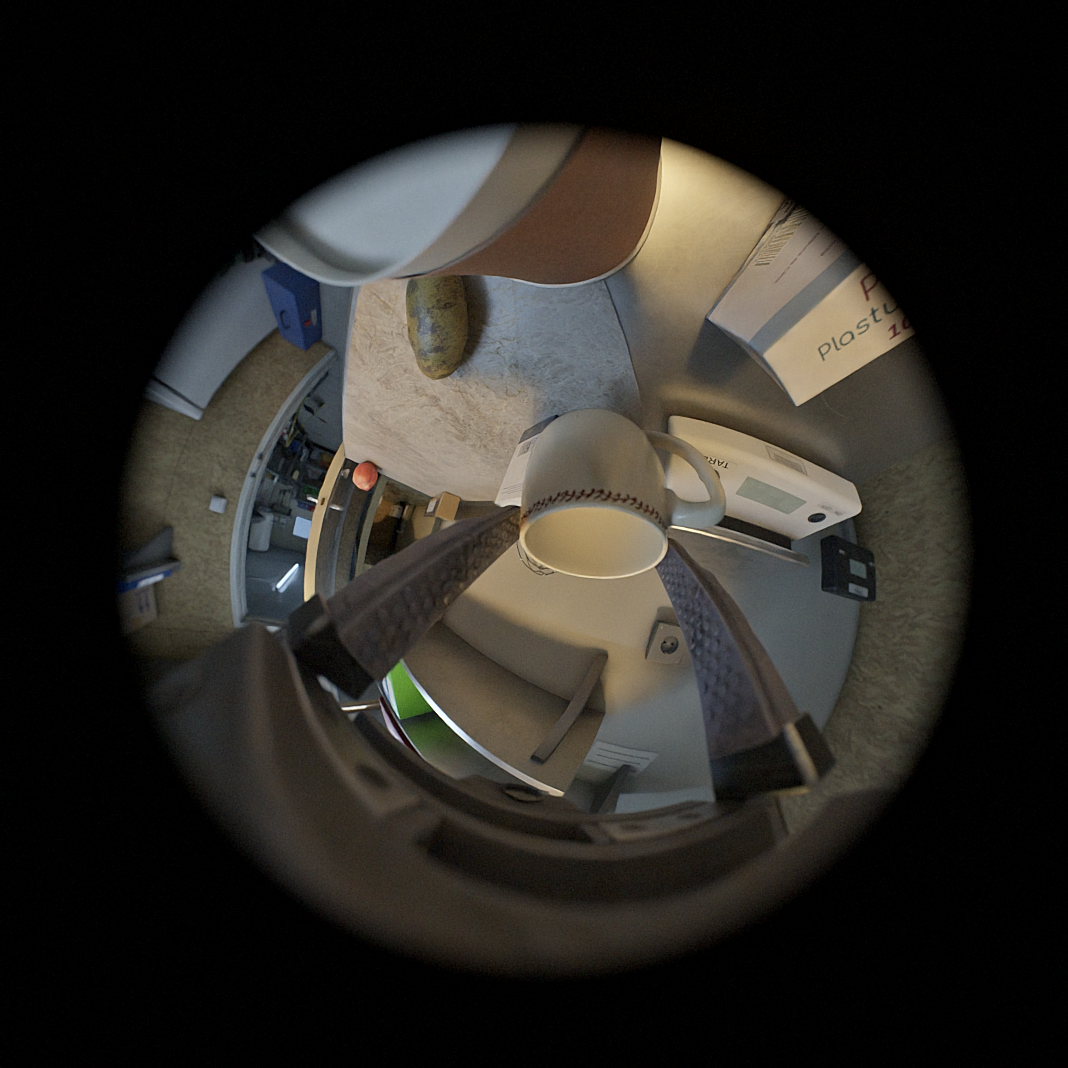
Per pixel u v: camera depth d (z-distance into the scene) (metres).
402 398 0.117
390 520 1.050
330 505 0.280
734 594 0.243
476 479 0.380
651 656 0.284
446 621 0.630
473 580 0.061
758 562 0.111
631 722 0.278
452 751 0.279
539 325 0.050
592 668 0.326
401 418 0.158
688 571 0.053
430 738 0.293
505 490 0.172
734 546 0.116
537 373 0.101
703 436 0.076
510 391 0.127
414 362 0.069
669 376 0.063
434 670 0.331
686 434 0.083
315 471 1.152
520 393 0.129
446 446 0.247
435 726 0.363
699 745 0.143
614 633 0.369
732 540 0.113
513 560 0.532
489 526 0.065
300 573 0.911
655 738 0.225
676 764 0.145
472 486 0.431
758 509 0.086
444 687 0.287
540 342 0.066
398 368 0.069
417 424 0.180
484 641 0.525
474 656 0.482
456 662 0.411
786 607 0.131
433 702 0.226
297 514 1.068
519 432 0.195
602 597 0.400
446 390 0.120
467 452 0.264
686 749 0.158
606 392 0.106
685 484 0.131
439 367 0.068
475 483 0.407
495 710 0.274
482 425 0.188
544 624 0.450
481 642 0.530
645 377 0.075
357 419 0.127
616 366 0.075
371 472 0.314
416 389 0.109
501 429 0.194
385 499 0.941
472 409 0.157
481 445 0.238
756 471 0.057
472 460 0.291
